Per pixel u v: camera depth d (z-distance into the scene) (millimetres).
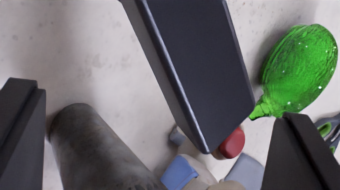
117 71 506
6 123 73
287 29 656
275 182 95
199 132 301
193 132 301
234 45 293
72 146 427
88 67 482
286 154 90
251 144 698
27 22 427
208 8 269
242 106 318
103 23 475
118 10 480
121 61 504
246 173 713
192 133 303
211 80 291
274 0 619
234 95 309
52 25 442
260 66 648
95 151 408
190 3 260
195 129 299
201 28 271
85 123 449
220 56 288
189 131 308
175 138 580
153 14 247
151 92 545
